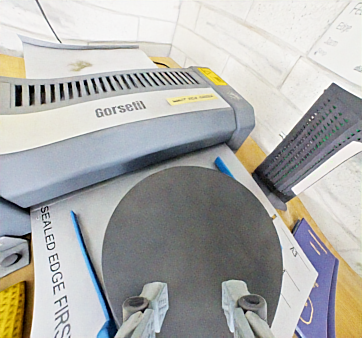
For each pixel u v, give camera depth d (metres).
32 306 0.153
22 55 0.452
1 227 0.140
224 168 0.263
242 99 0.303
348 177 0.310
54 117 0.158
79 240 0.144
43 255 0.136
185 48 0.643
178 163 0.258
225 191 0.198
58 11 0.425
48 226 0.152
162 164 0.248
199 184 0.193
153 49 0.689
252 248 0.164
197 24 0.538
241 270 0.147
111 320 0.113
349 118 0.180
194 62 0.633
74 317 0.119
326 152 0.221
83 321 0.119
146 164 0.222
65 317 0.118
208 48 0.544
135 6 0.501
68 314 0.119
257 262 0.156
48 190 0.147
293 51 0.327
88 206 0.181
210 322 0.113
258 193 0.272
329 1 0.263
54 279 0.128
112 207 0.191
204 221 0.168
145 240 0.141
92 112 0.178
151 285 0.081
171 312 0.111
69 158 0.151
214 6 0.451
